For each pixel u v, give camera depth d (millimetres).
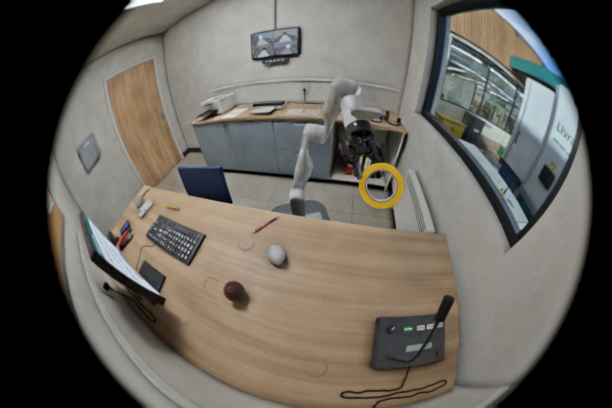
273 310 473
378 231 706
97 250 127
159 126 1792
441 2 323
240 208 778
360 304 495
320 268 590
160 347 226
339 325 445
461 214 627
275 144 1741
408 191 1198
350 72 1507
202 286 495
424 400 180
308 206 1385
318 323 450
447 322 398
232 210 767
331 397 258
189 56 1330
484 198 498
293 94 1799
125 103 937
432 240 665
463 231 591
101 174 835
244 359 335
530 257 187
